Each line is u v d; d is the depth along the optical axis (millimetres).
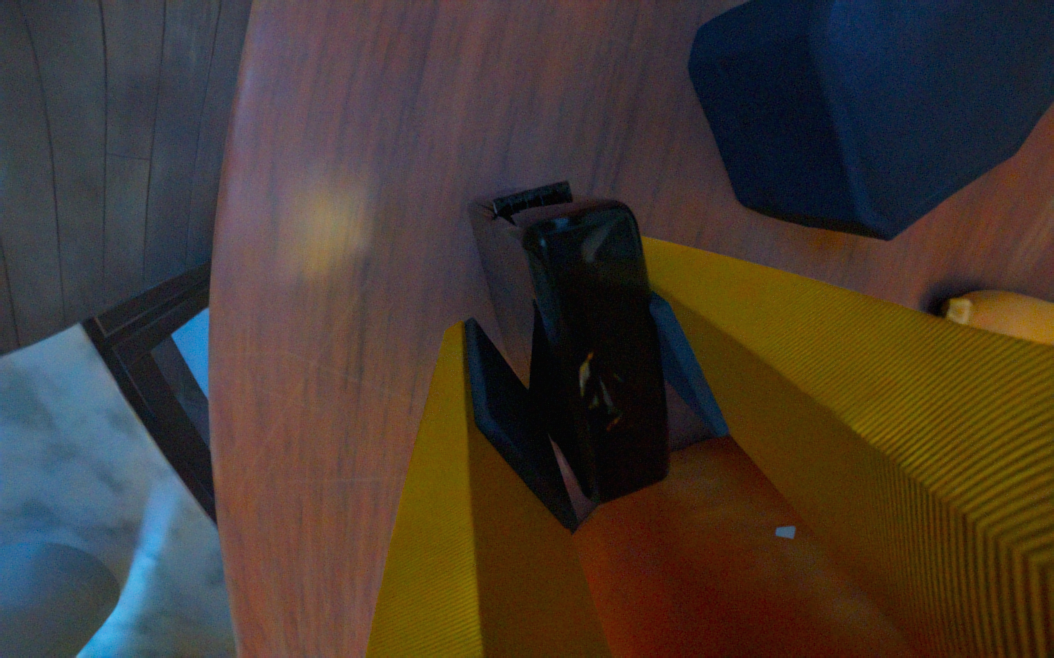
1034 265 148
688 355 53
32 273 777
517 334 77
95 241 789
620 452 57
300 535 116
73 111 711
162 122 755
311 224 93
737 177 105
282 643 128
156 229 816
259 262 93
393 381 108
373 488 116
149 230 813
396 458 114
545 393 66
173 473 260
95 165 747
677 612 80
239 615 121
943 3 62
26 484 240
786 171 87
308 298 98
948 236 133
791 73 70
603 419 54
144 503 262
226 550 113
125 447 248
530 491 57
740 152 98
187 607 295
